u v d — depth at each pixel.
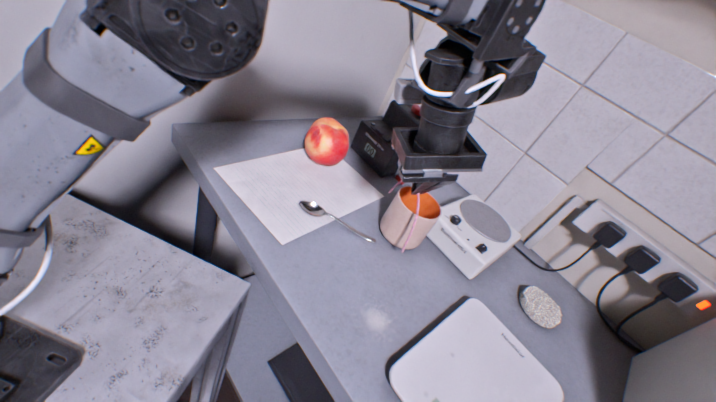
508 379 0.419
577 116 0.603
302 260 0.451
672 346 0.514
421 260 0.547
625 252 0.572
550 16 0.598
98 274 0.370
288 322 0.409
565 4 0.579
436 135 0.363
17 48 0.389
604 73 0.562
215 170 0.510
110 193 0.593
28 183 0.190
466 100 0.333
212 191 0.490
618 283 0.621
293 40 0.610
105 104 0.177
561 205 0.659
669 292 0.526
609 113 0.570
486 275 0.586
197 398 0.624
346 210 0.564
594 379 0.504
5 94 0.180
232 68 0.184
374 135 0.670
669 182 0.535
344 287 0.446
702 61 0.485
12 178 0.184
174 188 0.675
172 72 0.184
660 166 0.539
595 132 0.589
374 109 0.919
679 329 0.572
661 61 0.511
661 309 0.584
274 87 0.657
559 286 0.652
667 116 0.520
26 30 0.383
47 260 0.266
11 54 0.389
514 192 0.713
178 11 0.153
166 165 0.626
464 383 0.390
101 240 0.399
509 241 0.604
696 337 0.487
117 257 0.391
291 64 0.644
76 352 0.304
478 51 0.287
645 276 0.560
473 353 0.427
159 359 0.334
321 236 0.498
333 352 0.374
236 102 0.626
